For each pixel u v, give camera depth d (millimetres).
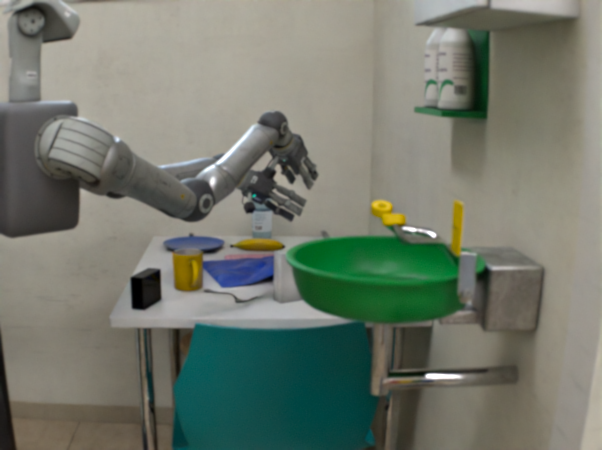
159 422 2719
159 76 2468
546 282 1049
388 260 1242
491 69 1285
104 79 2459
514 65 1167
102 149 1341
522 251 1150
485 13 965
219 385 1437
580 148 929
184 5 2423
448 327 1584
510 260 1086
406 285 962
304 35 2468
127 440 2576
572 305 955
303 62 2487
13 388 2669
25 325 2620
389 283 962
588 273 907
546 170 1049
